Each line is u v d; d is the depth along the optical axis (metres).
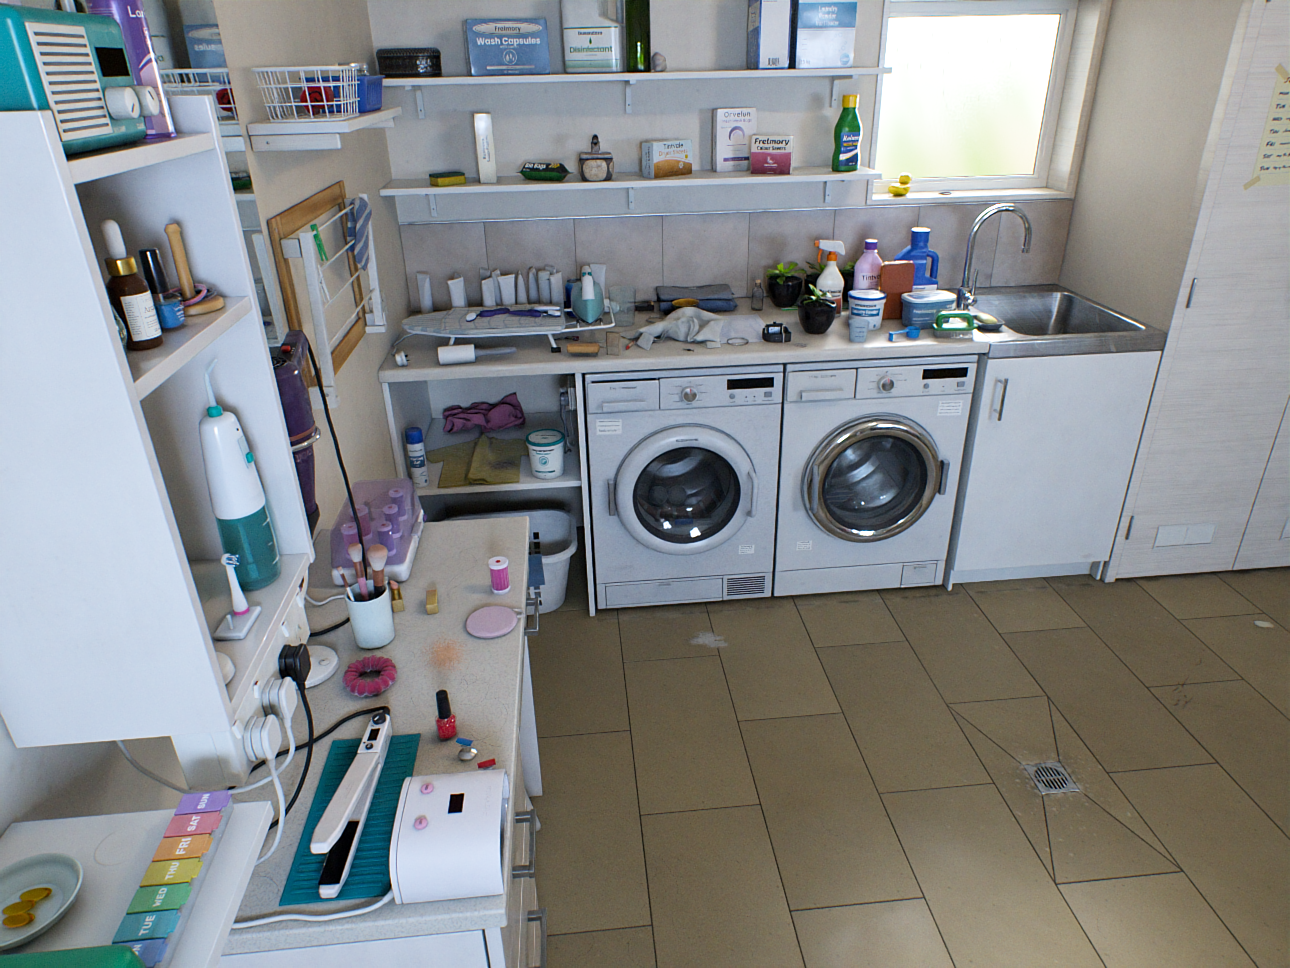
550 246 2.933
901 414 2.671
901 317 2.783
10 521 0.717
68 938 0.698
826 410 2.640
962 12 2.869
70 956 0.591
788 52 2.541
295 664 1.021
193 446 1.029
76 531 0.726
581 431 2.577
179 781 1.139
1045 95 3.026
